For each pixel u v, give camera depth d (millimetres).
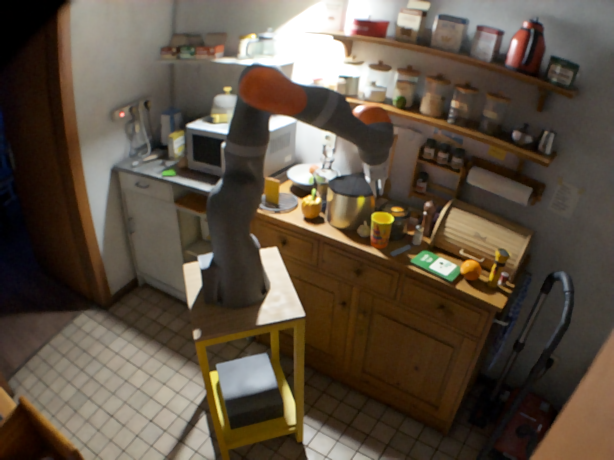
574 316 2077
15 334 2257
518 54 1236
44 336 2293
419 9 1273
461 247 1787
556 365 2306
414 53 1509
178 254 2303
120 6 1307
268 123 1142
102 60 1465
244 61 1595
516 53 1238
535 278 2040
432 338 1963
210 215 1276
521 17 1234
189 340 2466
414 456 2258
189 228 2249
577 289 1975
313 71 1720
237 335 1516
